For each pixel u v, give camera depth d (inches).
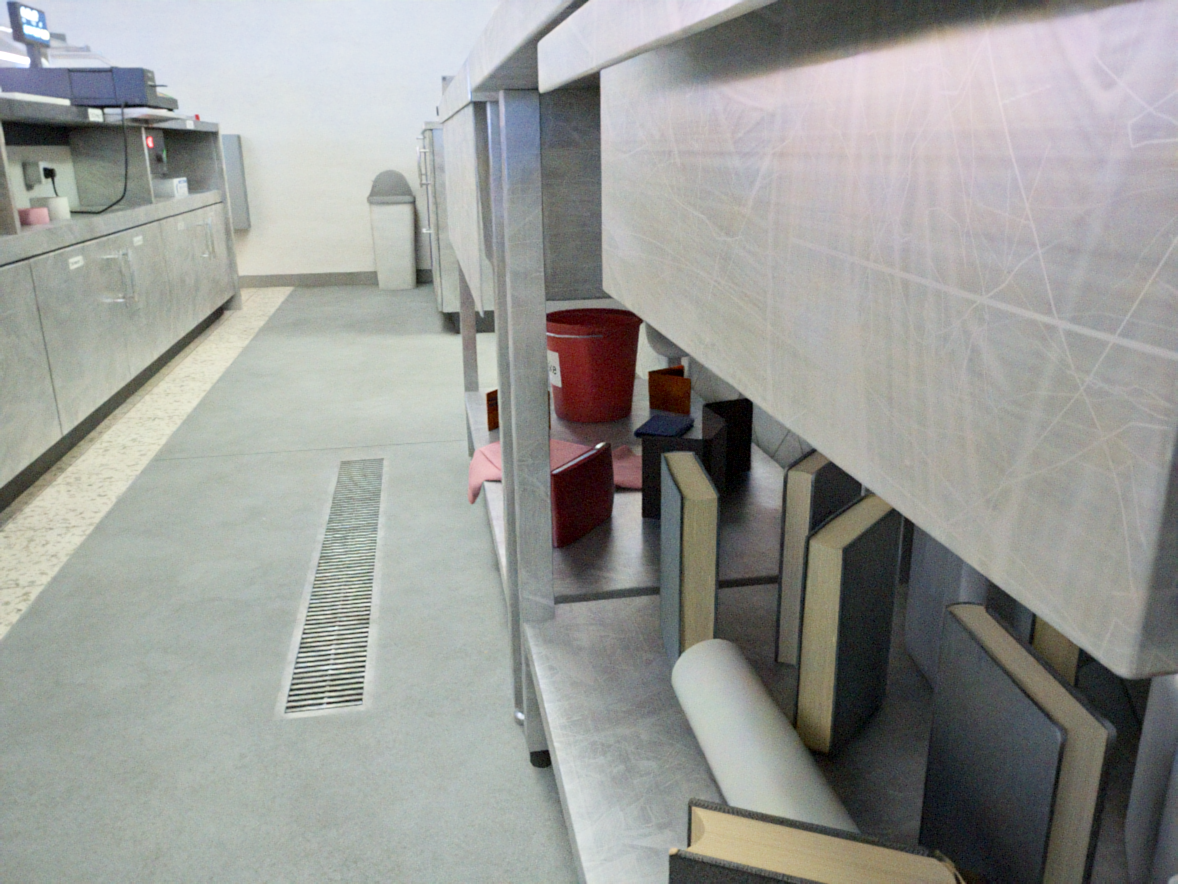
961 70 6.57
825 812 27.93
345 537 78.36
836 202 8.67
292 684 57.23
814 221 9.17
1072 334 5.63
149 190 130.71
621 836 31.71
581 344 78.77
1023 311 6.07
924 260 7.22
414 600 67.23
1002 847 24.37
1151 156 4.94
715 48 11.76
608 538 57.63
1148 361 5.05
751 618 46.10
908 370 7.57
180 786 47.93
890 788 33.89
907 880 19.45
